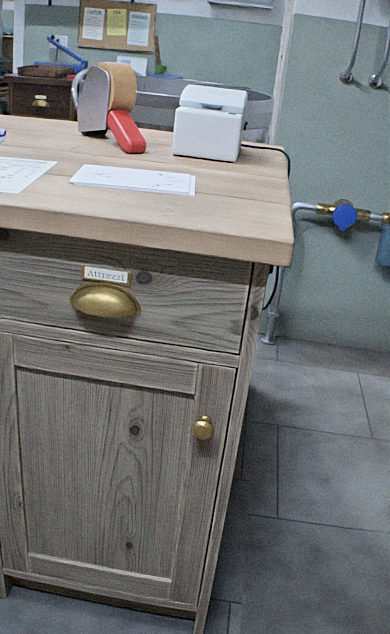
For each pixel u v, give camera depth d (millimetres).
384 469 1661
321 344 2315
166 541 1026
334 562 1336
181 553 1024
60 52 3651
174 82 2840
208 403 874
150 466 952
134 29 3528
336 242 2149
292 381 2047
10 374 897
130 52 3605
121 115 1111
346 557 1353
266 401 1920
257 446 1706
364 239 2130
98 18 3521
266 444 1718
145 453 941
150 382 871
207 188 914
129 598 1100
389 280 2186
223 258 772
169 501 981
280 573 1295
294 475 1606
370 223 2101
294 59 1890
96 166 964
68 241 788
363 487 1584
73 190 830
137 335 838
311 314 2287
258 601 1220
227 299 797
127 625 1135
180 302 807
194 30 3503
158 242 746
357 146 1988
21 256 806
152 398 892
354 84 1900
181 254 777
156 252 780
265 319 2320
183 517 983
